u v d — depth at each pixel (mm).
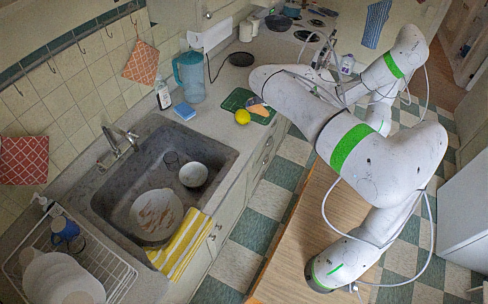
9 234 685
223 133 1208
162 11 948
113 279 729
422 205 1995
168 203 1133
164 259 787
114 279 729
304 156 2298
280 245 906
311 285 790
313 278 771
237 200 1466
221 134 1203
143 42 957
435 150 428
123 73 957
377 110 1100
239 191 1414
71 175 917
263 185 2066
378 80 907
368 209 1023
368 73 931
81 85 831
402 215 612
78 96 837
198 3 848
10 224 694
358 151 435
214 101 1359
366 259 651
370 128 464
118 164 1040
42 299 513
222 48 1731
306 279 812
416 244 1747
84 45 772
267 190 2037
